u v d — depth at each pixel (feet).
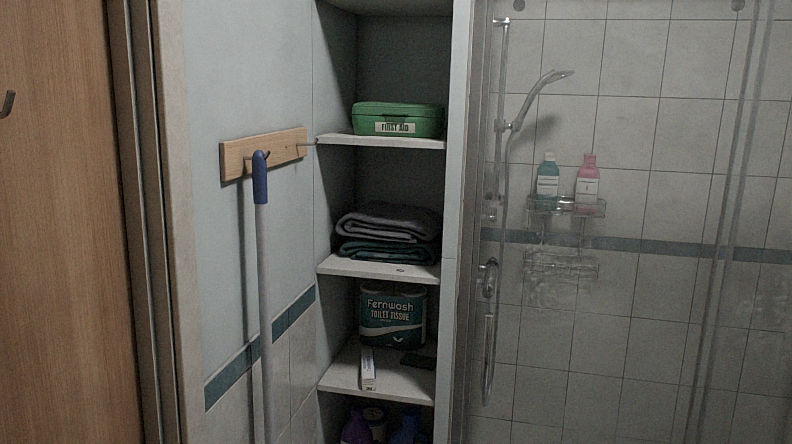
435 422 5.160
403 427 5.686
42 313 2.398
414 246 5.203
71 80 2.457
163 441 3.162
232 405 3.696
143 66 2.688
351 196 6.040
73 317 2.571
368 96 5.938
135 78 2.710
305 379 5.025
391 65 5.816
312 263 5.025
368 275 5.017
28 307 2.326
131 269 2.913
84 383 2.670
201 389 3.261
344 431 5.759
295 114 4.397
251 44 3.614
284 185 4.293
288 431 4.714
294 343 4.697
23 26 2.204
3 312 2.213
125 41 2.636
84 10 2.499
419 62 5.750
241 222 3.663
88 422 2.716
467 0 4.295
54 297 2.455
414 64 5.765
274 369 4.329
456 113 4.501
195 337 3.156
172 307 2.985
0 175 2.155
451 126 4.532
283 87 4.141
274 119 4.032
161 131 2.766
